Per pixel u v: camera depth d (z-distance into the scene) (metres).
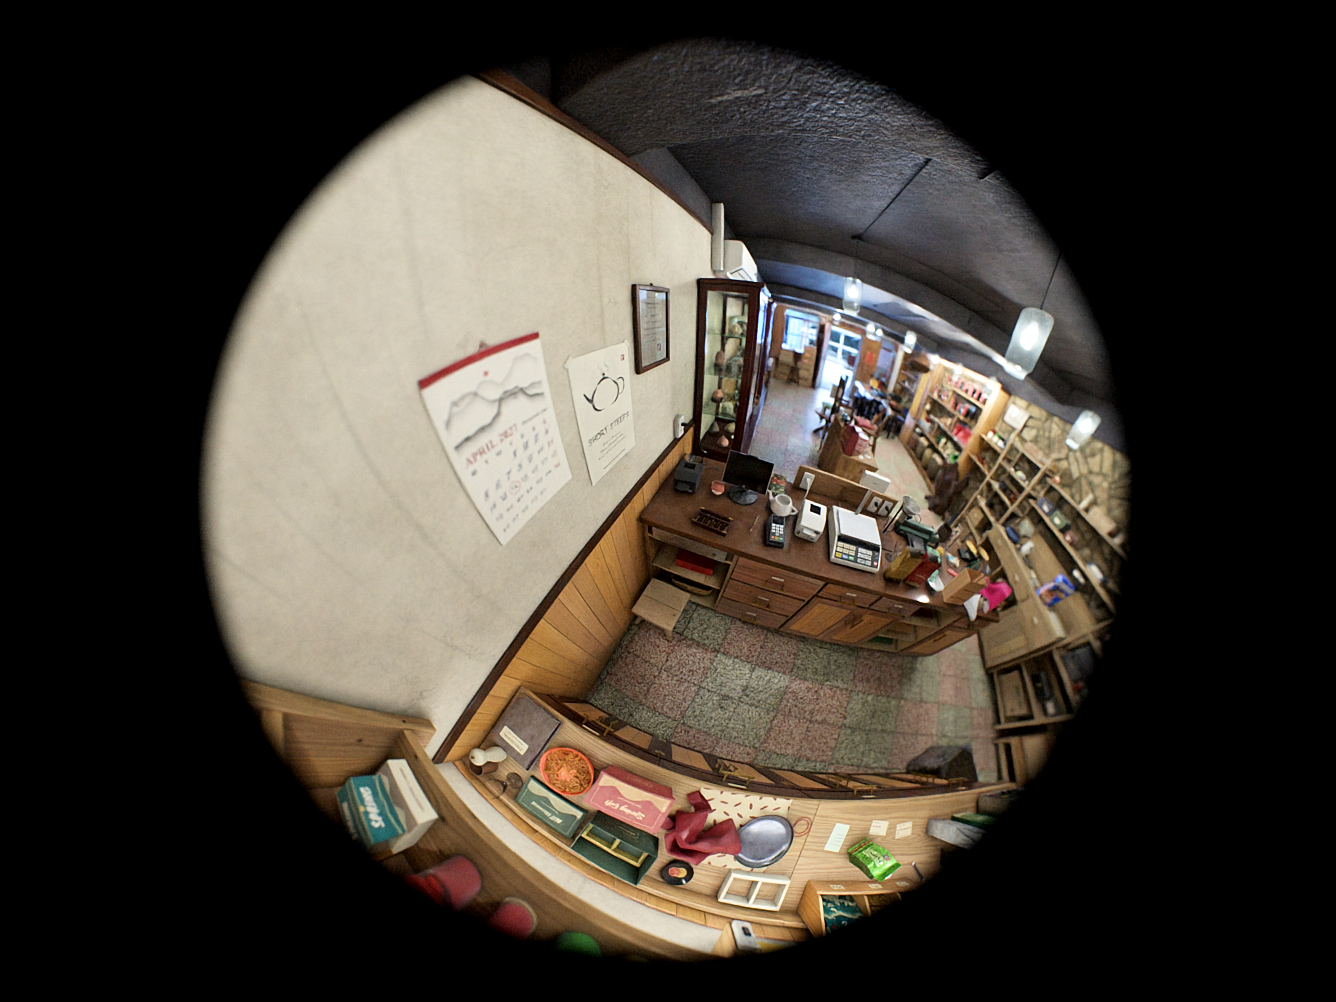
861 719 0.882
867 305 2.599
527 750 0.428
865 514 1.252
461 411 0.342
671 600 1.583
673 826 0.265
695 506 1.338
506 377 0.412
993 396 1.089
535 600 0.698
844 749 0.750
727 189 0.594
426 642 0.311
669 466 1.513
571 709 0.747
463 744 0.333
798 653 1.425
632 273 0.611
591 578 0.999
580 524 0.852
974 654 0.771
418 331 0.196
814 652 1.404
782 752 0.870
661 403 1.174
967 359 1.579
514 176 0.132
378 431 0.194
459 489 0.390
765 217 0.860
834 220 0.603
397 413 0.220
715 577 1.537
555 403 0.581
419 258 0.122
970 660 0.757
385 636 0.212
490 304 0.296
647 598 1.595
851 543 1.002
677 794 0.371
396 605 0.250
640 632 1.644
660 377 1.076
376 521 0.215
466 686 0.411
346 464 0.149
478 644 0.472
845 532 1.019
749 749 0.935
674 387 1.256
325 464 0.113
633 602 1.619
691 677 1.383
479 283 0.248
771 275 2.850
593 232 0.388
